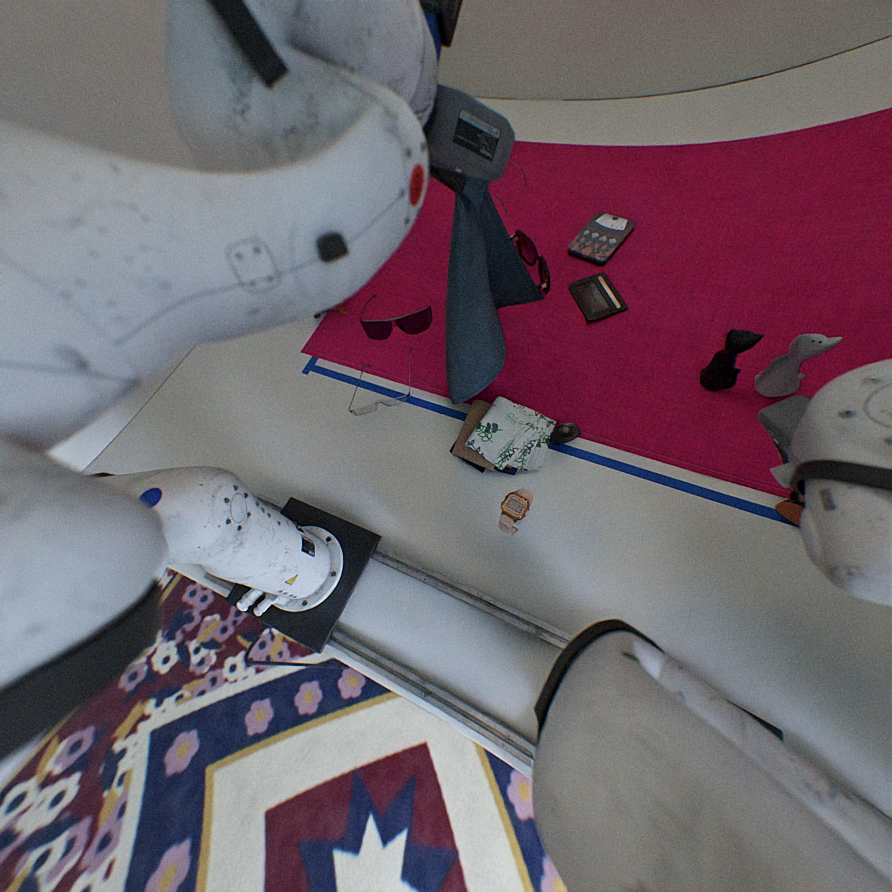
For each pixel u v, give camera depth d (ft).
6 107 2.444
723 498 2.219
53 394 0.594
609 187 3.300
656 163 3.306
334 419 2.833
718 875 0.637
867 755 1.822
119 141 2.715
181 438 2.971
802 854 0.663
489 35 3.733
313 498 2.607
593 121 3.637
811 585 2.021
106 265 0.613
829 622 1.965
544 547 2.255
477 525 2.364
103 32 2.659
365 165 0.753
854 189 2.871
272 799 4.415
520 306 2.970
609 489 2.330
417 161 0.872
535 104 3.867
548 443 2.474
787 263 2.744
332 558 2.298
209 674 4.987
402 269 3.320
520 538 2.295
